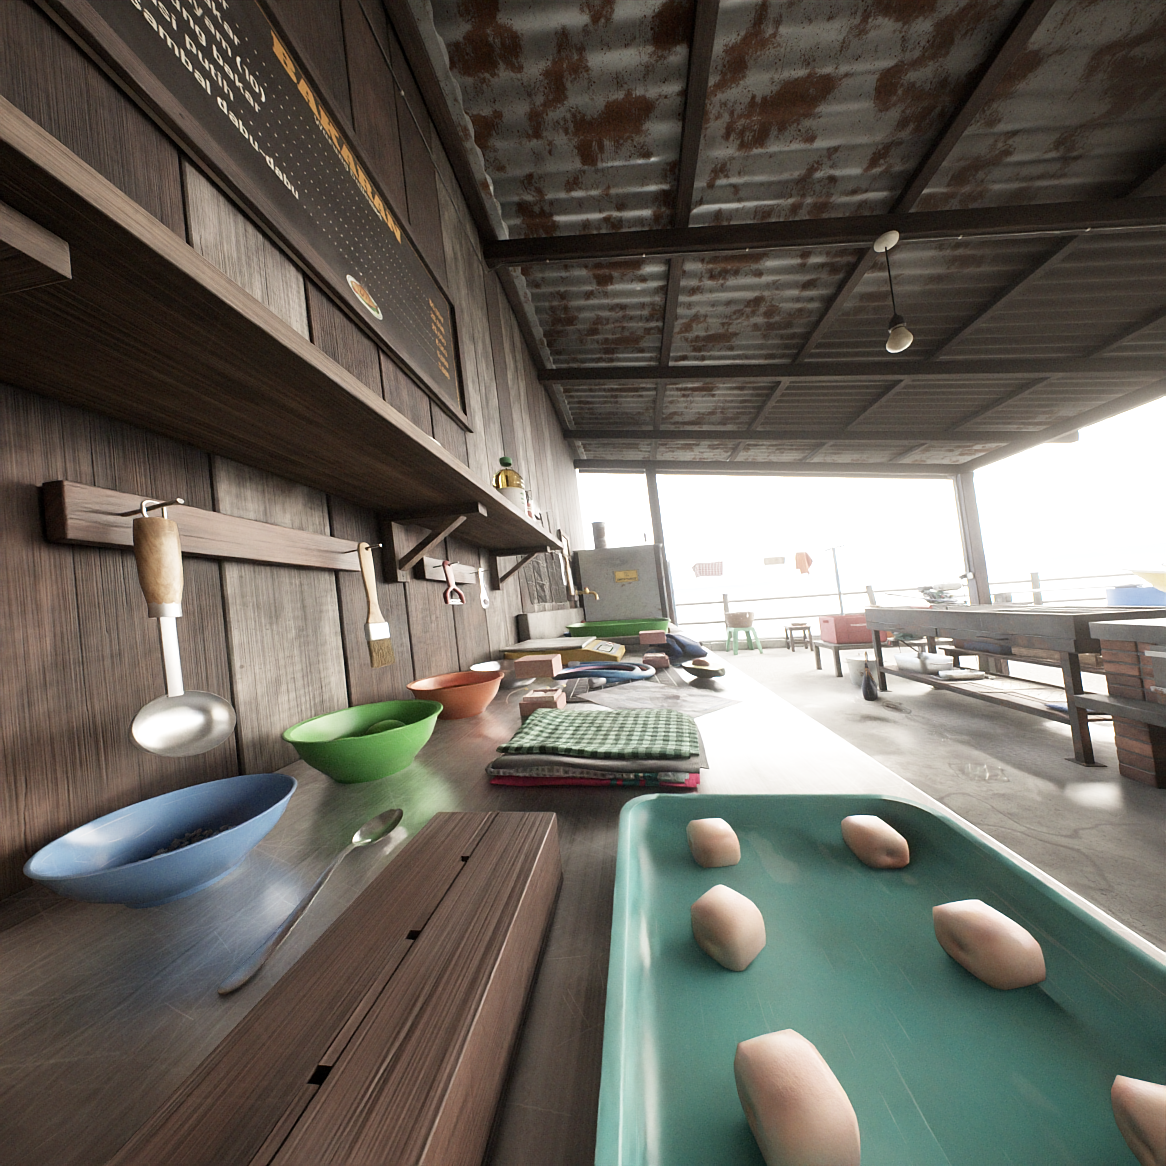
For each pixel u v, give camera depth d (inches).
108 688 11.16
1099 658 74.80
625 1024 4.80
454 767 14.60
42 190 5.69
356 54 28.44
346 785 13.66
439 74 38.59
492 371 52.40
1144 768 52.43
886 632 127.56
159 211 14.05
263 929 7.41
